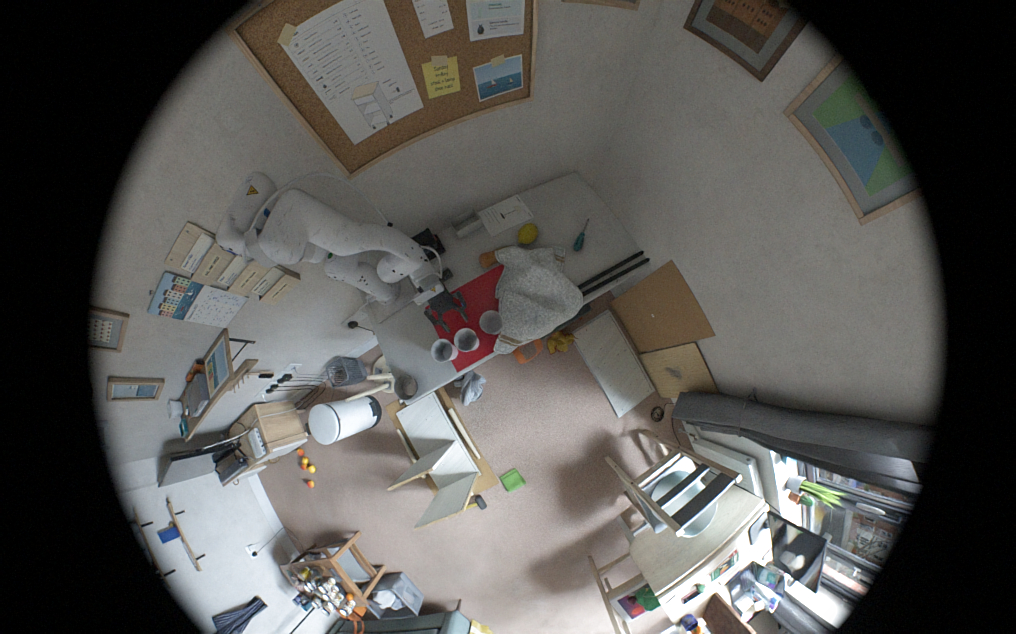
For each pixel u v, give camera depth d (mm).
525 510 1346
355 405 1241
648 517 924
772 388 627
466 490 1138
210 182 186
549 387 1463
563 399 1452
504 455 1402
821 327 370
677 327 1058
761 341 623
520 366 1481
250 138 196
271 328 690
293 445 1134
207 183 182
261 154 241
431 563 1270
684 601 566
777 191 347
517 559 1286
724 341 813
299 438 1182
